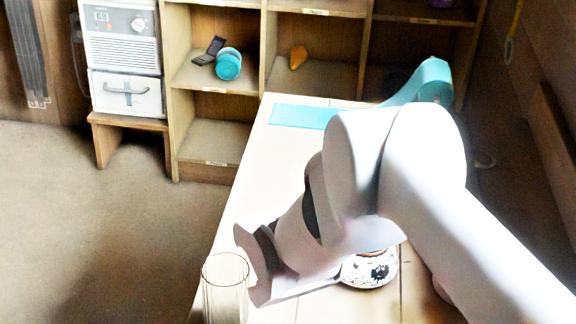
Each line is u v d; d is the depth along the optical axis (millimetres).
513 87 1635
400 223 340
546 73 1372
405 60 2532
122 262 2261
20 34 2571
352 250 449
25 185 2606
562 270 1011
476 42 2115
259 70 2486
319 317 913
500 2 1902
